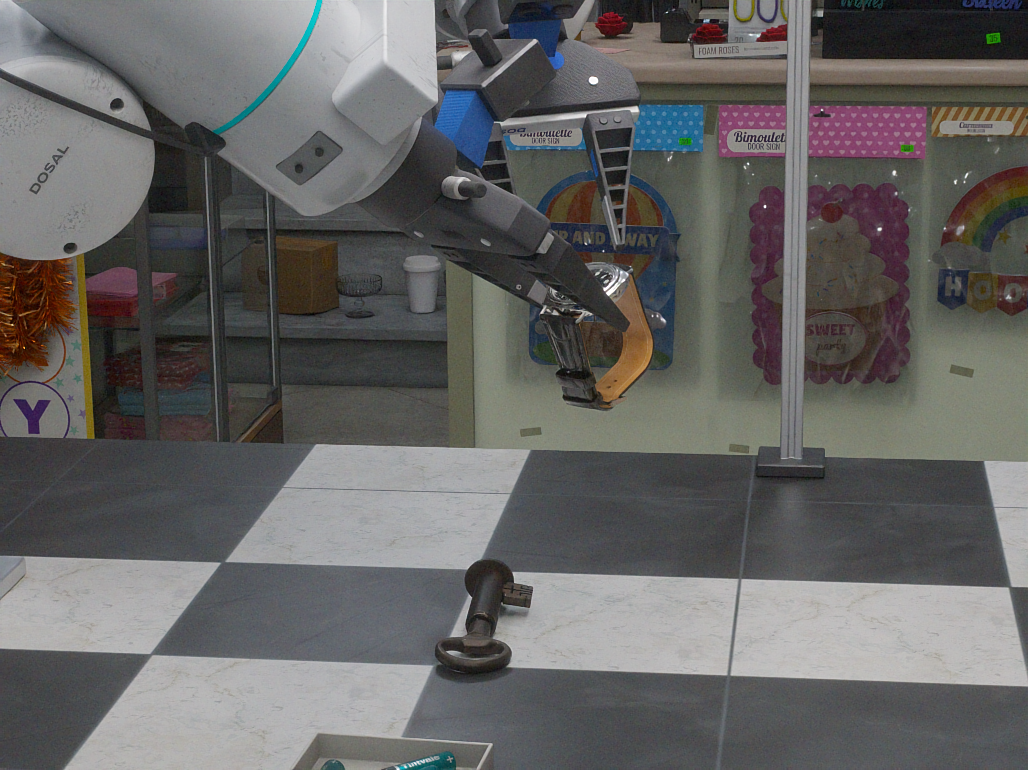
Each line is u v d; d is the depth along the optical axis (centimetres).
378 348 545.0
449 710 157.2
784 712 156.2
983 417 405.9
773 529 194.2
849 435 410.1
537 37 129.4
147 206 379.9
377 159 111.6
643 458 214.9
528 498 203.4
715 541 191.3
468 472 211.2
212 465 214.4
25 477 211.4
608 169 129.3
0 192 107.2
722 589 180.0
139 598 179.6
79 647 169.5
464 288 411.5
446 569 185.3
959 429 407.0
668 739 152.0
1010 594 178.1
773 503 201.2
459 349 414.5
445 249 123.8
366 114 109.4
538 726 154.4
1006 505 199.8
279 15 107.6
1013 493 203.1
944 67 388.5
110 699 159.8
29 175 107.2
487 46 118.2
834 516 197.4
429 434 506.7
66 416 388.1
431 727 154.4
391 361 545.4
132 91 108.7
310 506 201.9
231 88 107.8
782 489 205.1
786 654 166.5
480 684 161.6
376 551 189.9
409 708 157.6
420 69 109.8
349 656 167.1
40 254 109.5
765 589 179.9
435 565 186.3
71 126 106.7
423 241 123.7
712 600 177.6
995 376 403.8
